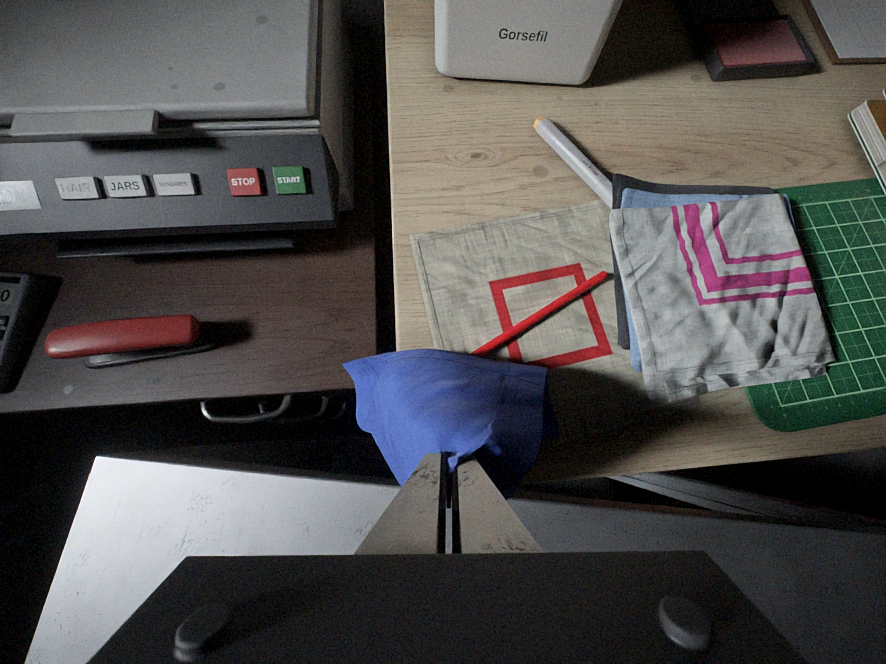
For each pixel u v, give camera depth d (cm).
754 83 37.2
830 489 93.8
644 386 27.8
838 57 38.5
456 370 21.3
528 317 28.2
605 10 28.5
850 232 32.4
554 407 27.0
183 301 43.2
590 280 29.3
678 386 27.5
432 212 31.1
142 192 34.0
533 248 30.6
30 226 34.4
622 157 33.7
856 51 38.7
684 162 34.0
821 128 36.0
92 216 34.6
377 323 44.3
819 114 36.5
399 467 21.2
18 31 31.7
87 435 65.6
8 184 33.1
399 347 27.8
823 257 31.6
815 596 28.7
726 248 29.8
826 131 36.0
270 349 42.2
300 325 43.1
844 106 37.0
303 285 44.5
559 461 26.1
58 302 42.4
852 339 29.6
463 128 33.7
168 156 33.6
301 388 41.2
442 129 33.6
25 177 33.1
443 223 30.9
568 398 27.3
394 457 21.6
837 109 36.8
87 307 42.4
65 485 51.0
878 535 30.3
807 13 40.5
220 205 35.3
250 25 33.2
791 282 29.1
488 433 13.6
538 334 28.5
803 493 100.2
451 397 17.3
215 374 41.1
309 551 27.8
